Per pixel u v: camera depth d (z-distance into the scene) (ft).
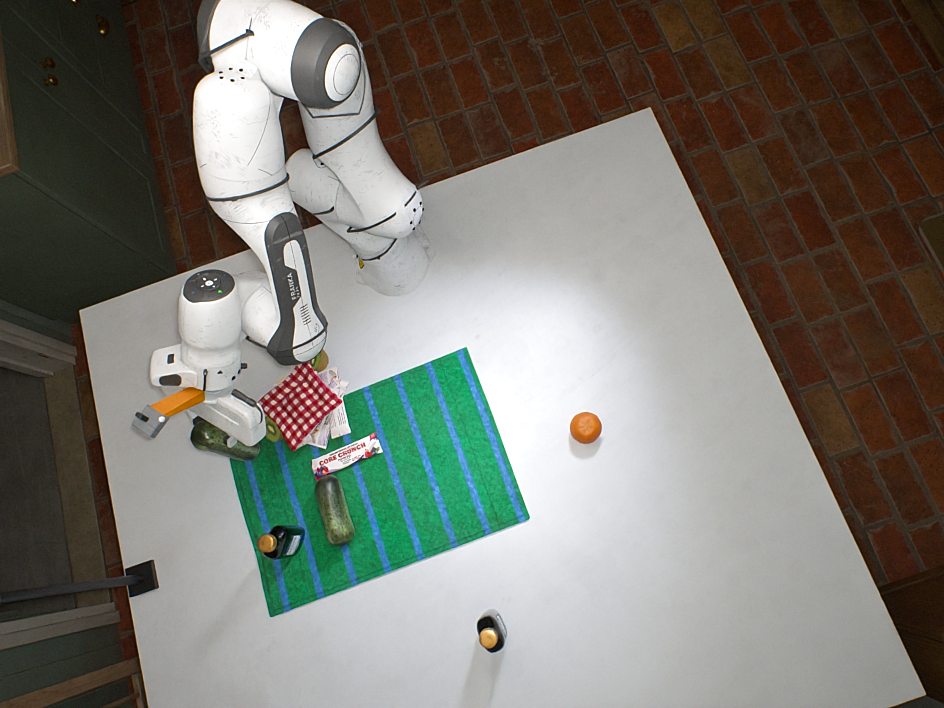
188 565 4.329
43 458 7.463
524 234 4.662
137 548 4.392
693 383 4.284
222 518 4.383
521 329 4.492
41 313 7.323
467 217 4.739
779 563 3.966
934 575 5.738
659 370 4.327
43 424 7.566
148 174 7.640
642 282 4.486
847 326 6.903
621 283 4.500
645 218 4.598
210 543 4.350
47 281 6.781
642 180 4.671
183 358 3.166
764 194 7.357
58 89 6.250
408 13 8.452
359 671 4.060
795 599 3.908
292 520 4.318
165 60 8.671
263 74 2.539
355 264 4.703
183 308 2.969
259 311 3.161
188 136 8.337
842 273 7.047
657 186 4.648
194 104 2.502
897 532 6.366
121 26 8.323
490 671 3.983
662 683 3.871
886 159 7.310
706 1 8.046
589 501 4.169
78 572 7.099
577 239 4.611
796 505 4.036
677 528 4.075
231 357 3.208
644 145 4.736
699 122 7.655
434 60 8.237
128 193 7.033
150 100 8.536
